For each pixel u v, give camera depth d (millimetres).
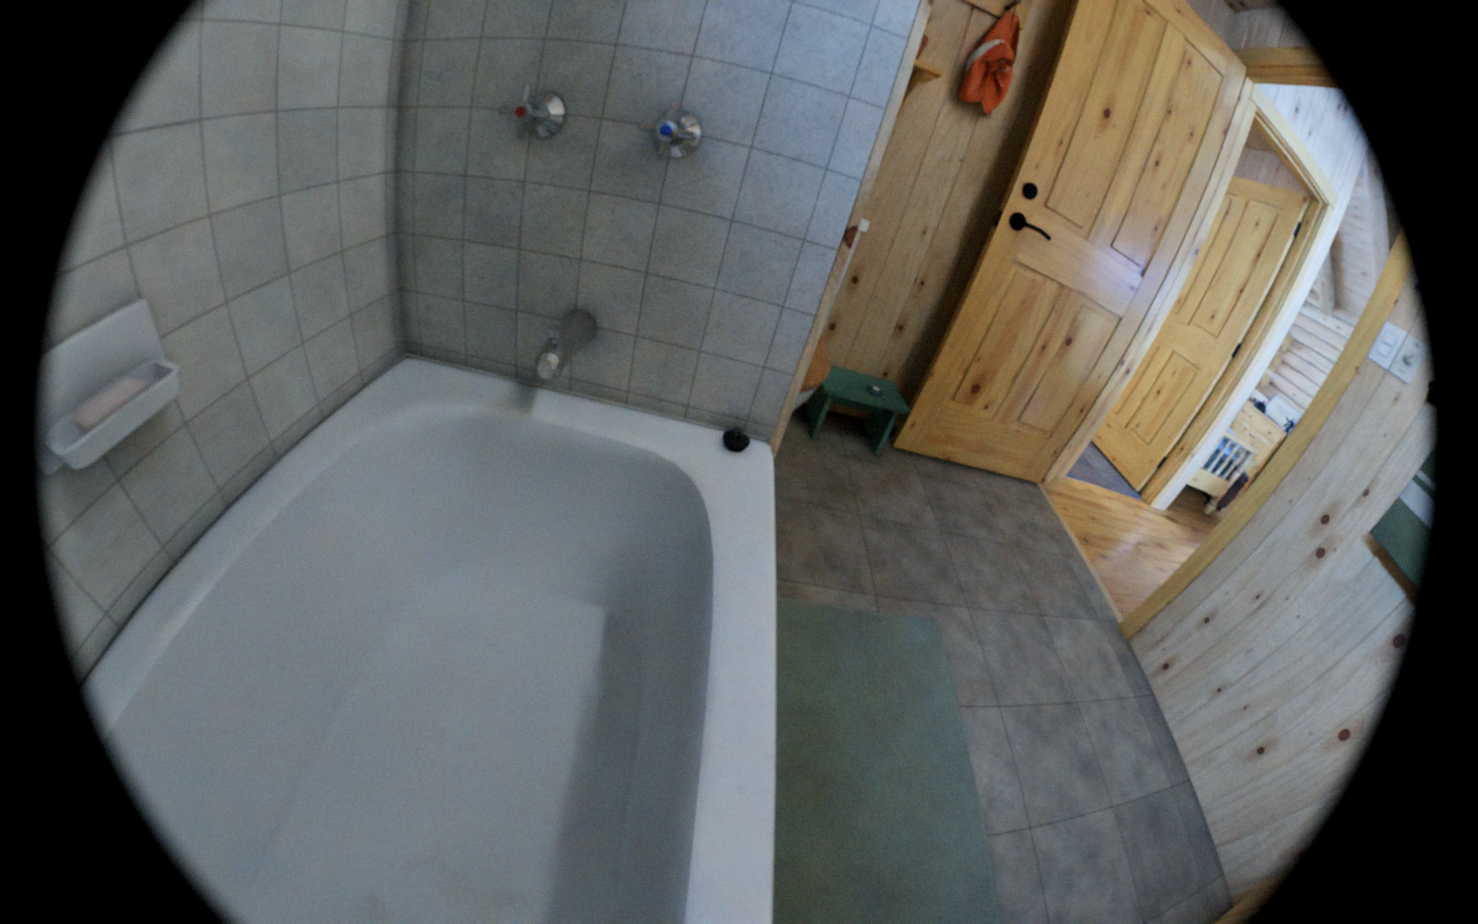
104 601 180
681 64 473
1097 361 1452
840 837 598
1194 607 916
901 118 1188
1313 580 560
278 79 266
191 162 210
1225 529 866
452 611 706
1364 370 474
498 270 651
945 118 1167
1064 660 1022
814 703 814
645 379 758
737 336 704
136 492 231
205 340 303
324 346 518
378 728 498
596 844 479
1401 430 367
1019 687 929
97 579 174
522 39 443
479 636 689
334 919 257
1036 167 1075
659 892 326
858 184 557
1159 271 1204
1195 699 802
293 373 465
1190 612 926
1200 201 1043
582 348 729
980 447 1708
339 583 531
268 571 390
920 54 986
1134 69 821
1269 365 3519
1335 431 558
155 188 181
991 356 1475
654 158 551
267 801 308
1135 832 596
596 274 654
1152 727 848
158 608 241
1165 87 823
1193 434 1798
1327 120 686
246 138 265
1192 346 1823
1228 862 457
